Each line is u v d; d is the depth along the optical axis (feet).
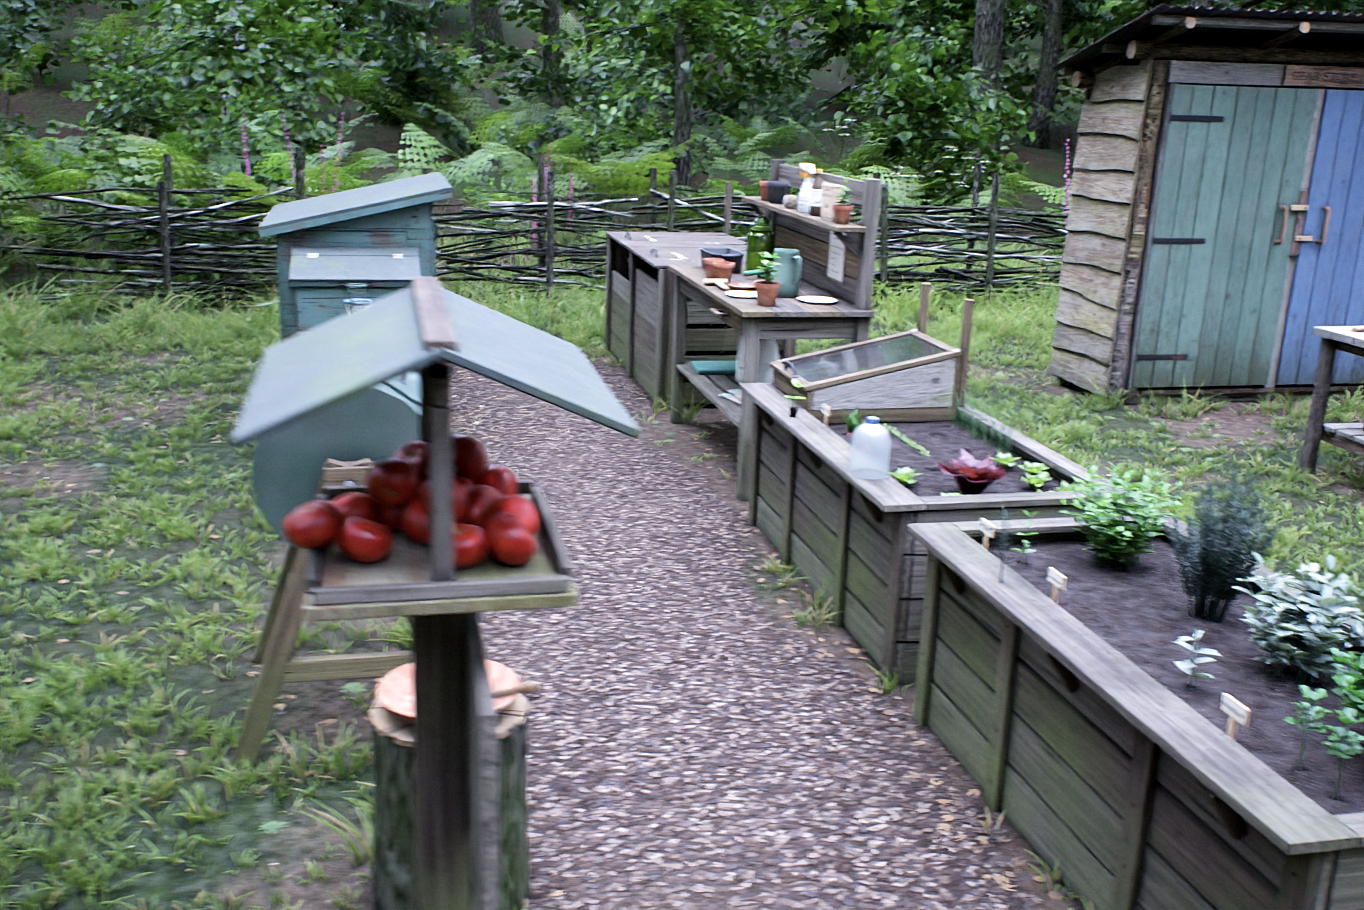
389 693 9.174
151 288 32.097
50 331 27.345
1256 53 24.299
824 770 11.529
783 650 13.963
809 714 12.550
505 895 9.268
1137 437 23.424
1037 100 84.435
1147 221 24.887
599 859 10.083
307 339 6.609
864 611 13.961
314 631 13.865
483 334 6.049
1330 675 9.607
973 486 13.362
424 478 6.595
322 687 12.751
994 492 13.697
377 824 9.171
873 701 12.869
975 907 9.665
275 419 5.159
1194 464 21.234
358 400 10.769
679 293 22.576
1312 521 19.013
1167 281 25.083
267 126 48.396
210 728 11.883
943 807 10.999
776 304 18.815
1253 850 7.776
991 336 32.348
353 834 10.311
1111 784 9.270
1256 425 24.600
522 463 20.411
